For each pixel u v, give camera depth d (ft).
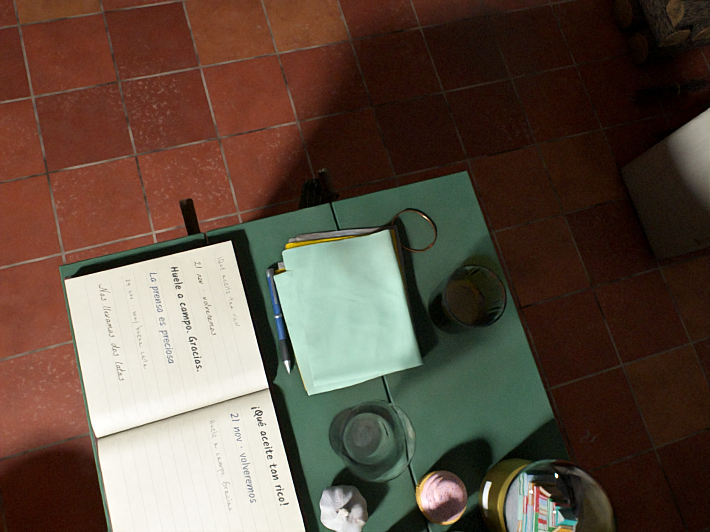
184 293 2.485
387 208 2.775
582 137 6.542
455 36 6.660
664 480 5.683
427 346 2.632
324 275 2.608
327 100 6.242
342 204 2.751
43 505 4.934
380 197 2.785
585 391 5.804
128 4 6.219
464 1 6.797
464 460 2.527
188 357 2.422
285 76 6.249
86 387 2.341
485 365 2.645
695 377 5.995
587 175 6.427
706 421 5.891
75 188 5.648
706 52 7.071
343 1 6.581
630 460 5.688
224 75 6.158
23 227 5.491
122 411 2.334
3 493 4.918
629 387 5.875
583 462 5.623
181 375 2.399
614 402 5.815
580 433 5.691
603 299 6.079
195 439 2.359
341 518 2.248
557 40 6.830
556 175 6.377
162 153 5.852
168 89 6.034
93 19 6.122
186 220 2.958
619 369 5.909
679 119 6.774
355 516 2.280
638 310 6.100
